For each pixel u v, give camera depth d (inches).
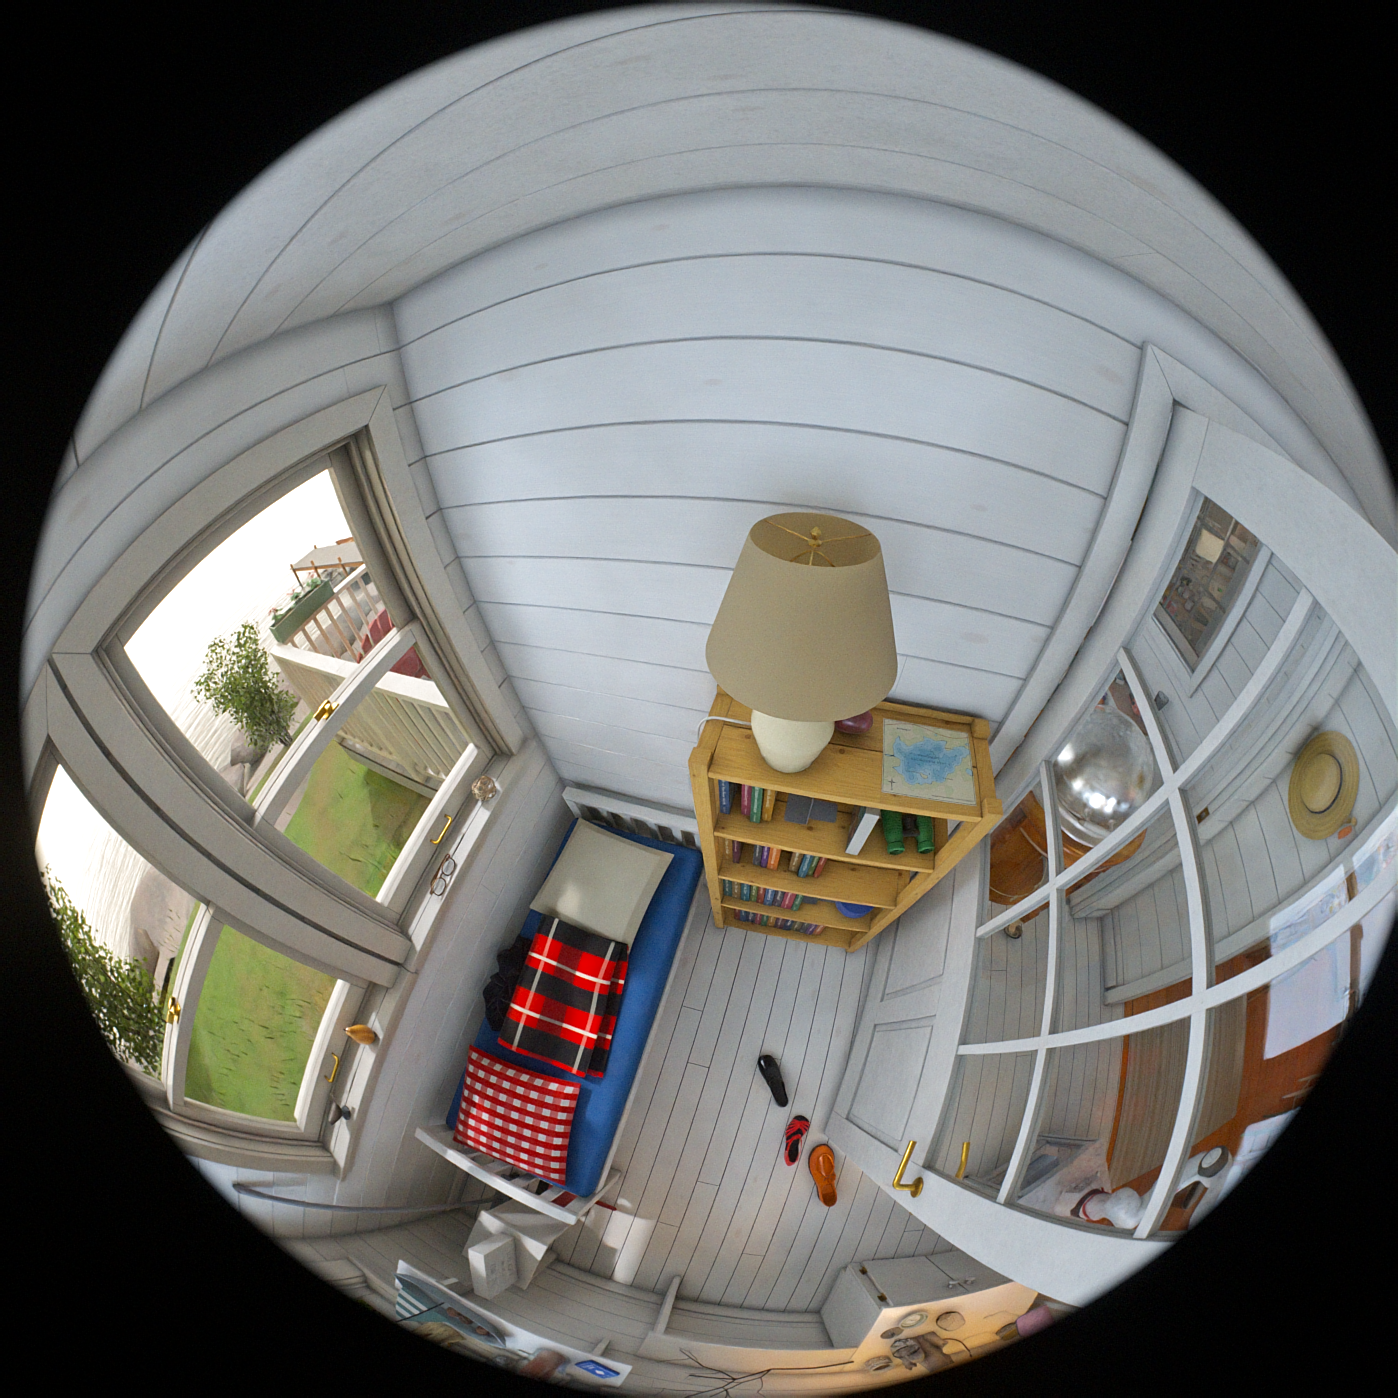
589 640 40.45
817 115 3.99
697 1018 57.24
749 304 17.32
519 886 55.42
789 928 63.17
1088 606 23.39
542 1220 24.90
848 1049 52.17
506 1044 36.62
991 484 21.16
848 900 45.25
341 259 6.40
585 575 34.78
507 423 25.47
